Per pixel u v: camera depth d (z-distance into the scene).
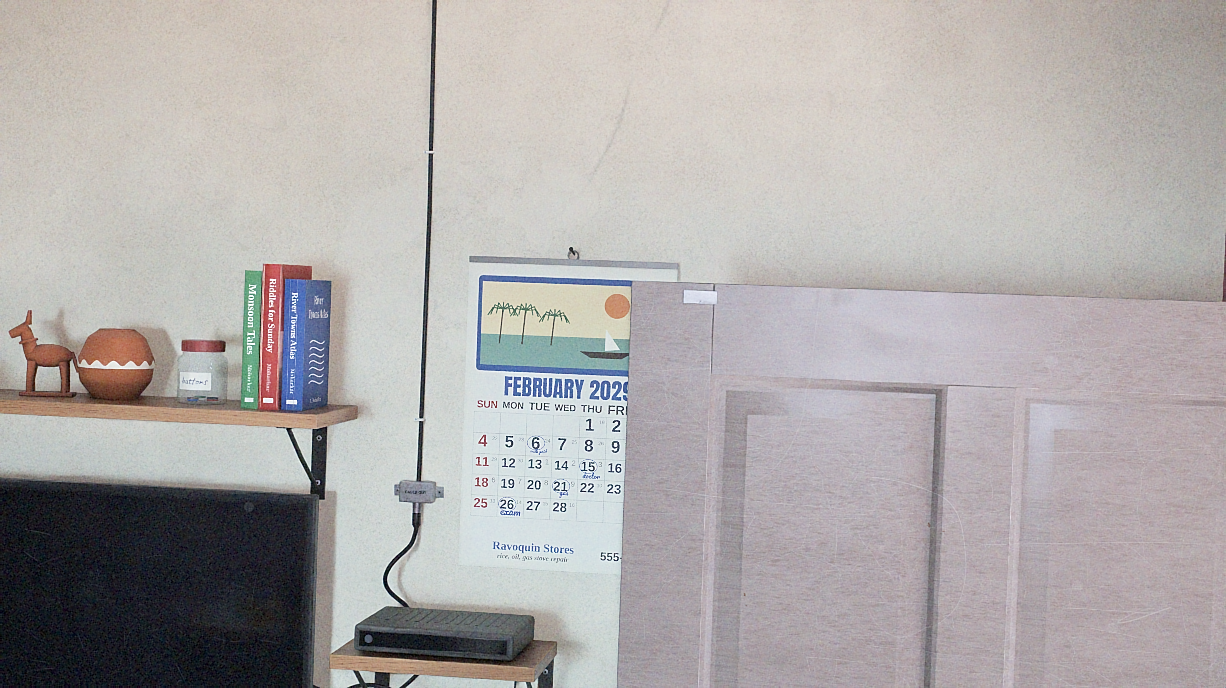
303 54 2.557
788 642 2.107
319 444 2.562
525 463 2.512
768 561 2.108
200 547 2.511
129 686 2.529
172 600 2.518
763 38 2.467
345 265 2.555
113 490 2.527
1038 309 2.055
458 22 2.525
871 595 2.092
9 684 2.554
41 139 2.614
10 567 2.550
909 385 2.078
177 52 2.583
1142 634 2.051
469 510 2.524
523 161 2.517
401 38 2.537
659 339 2.115
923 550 2.088
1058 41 2.413
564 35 2.505
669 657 2.122
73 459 2.618
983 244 2.432
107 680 2.534
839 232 2.458
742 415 2.110
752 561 2.111
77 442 2.616
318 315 2.468
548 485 2.507
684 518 2.116
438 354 2.539
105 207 2.603
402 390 2.548
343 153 2.552
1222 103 2.385
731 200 2.478
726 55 2.475
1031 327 2.056
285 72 2.562
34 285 2.620
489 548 2.520
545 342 2.505
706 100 2.480
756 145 2.471
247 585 2.502
